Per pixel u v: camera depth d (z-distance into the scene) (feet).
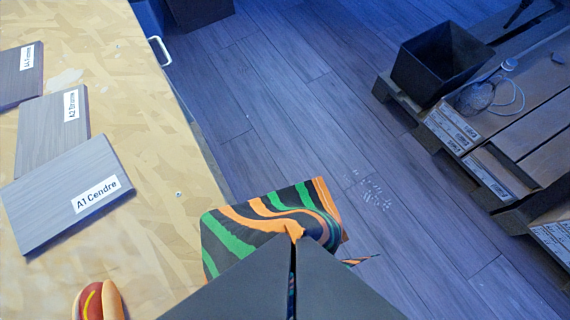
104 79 1.383
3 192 1.050
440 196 3.769
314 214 0.559
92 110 1.293
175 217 1.032
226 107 4.666
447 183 3.850
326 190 1.043
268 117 4.527
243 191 3.943
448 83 3.441
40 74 1.396
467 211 3.656
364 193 3.841
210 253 0.815
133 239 1.001
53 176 1.078
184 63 5.205
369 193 3.838
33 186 1.061
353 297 0.169
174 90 3.151
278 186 3.953
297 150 4.212
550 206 3.179
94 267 0.962
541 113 3.116
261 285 0.181
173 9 5.062
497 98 3.453
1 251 1.004
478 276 3.291
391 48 5.123
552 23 4.570
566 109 3.125
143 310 0.892
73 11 1.660
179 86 4.940
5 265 0.980
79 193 1.053
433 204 3.722
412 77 3.731
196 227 1.010
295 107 4.595
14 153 1.201
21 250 0.971
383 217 3.673
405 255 3.440
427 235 3.539
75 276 0.951
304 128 4.392
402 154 4.094
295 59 5.112
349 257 3.461
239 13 5.819
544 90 3.475
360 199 3.804
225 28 5.616
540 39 4.414
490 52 3.519
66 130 1.210
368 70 4.898
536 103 3.390
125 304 0.903
